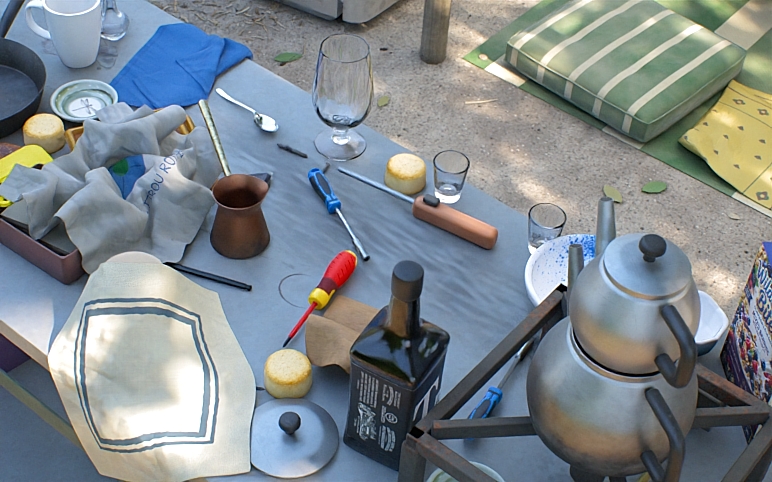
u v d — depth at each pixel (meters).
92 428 1.493
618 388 1.206
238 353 1.524
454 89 3.200
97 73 1.912
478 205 1.750
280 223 1.698
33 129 1.758
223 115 1.858
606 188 2.953
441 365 1.368
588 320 1.178
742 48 3.278
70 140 1.747
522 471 1.428
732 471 1.303
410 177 1.738
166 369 1.462
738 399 1.376
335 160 1.800
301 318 1.559
